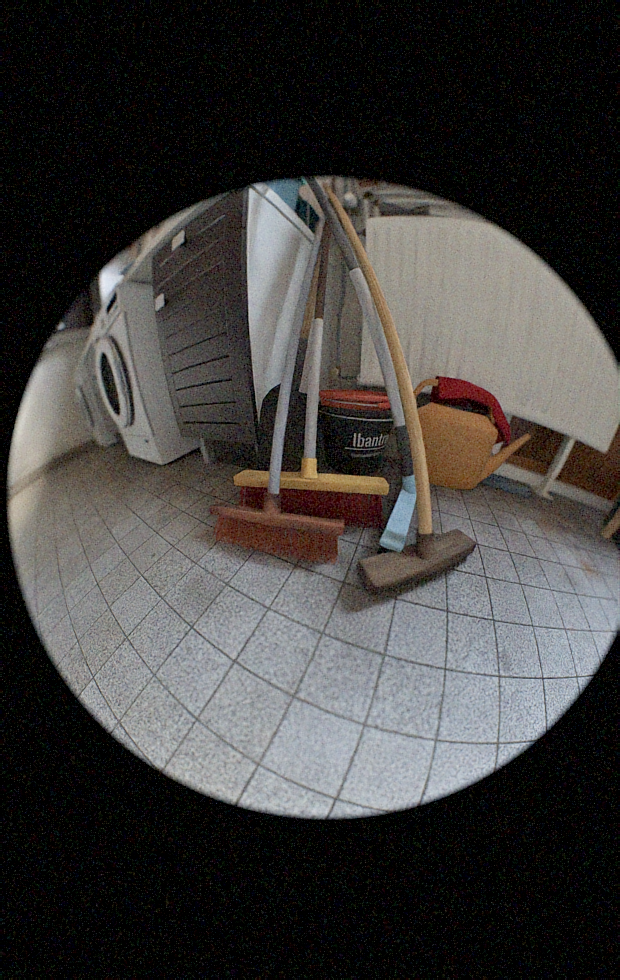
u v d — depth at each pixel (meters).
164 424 0.683
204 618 0.263
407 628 0.263
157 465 0.782
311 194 0.292
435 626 0.259
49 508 0.449
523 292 0.271
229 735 0.129
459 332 0.457
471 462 0.546
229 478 0.659
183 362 0.439
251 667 0.211
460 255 0.290
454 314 0.428
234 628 0.257
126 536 0.392
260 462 0.481
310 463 0.416
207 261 0.239
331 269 0.526
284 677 0.204
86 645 0.154
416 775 0.089
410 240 0.317
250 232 0.200
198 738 0.116
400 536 0.339
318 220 0.366
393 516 0.386
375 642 0.248
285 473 0.451
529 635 0.205
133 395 0.545
